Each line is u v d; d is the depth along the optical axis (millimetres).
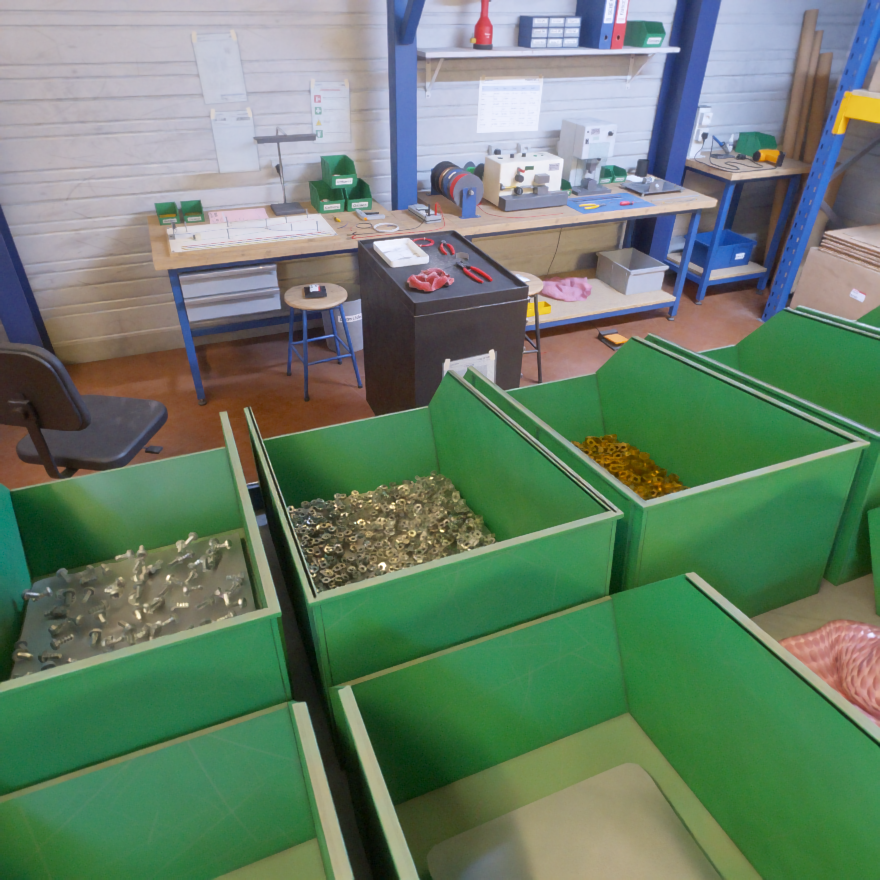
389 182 3893
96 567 618
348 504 681
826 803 307
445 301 2270
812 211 3926
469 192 3477
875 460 516
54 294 3542
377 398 2990
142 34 3076
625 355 749
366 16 3380
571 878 333
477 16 3578
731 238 4826
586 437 774
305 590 370
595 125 3776
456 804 407
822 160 3781
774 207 4811
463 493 693
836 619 541
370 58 3499
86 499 631
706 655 368
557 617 437
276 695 385
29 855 340
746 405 596
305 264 3973
